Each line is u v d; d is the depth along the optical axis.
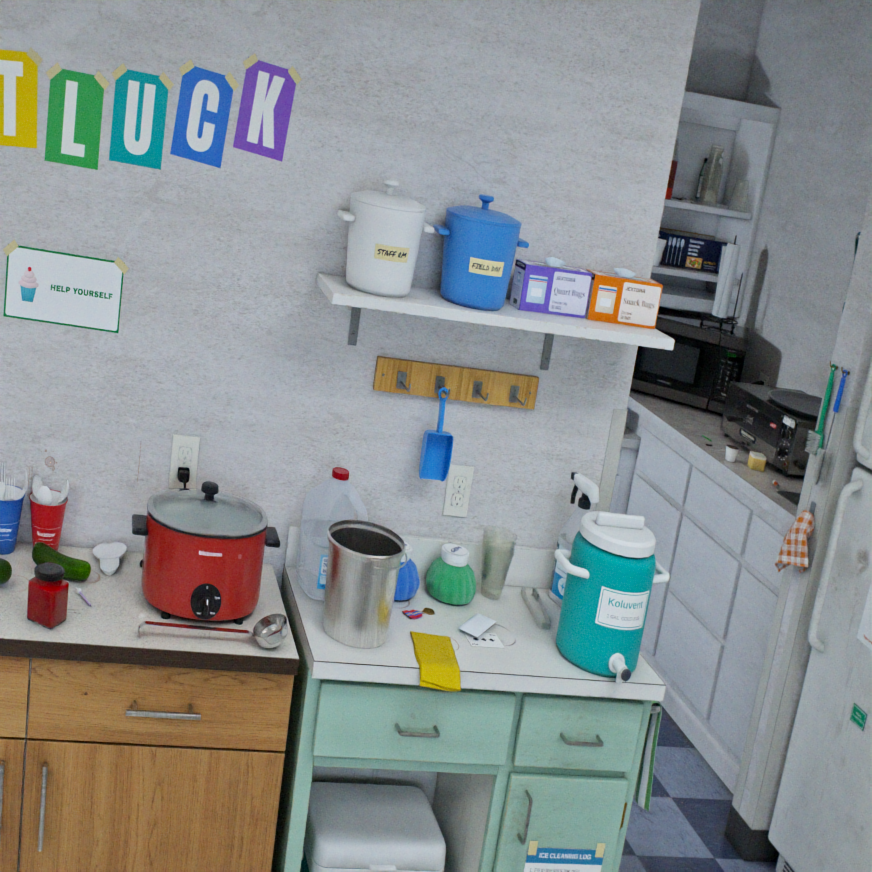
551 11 2.563
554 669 2.506
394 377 2.698
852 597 3.293
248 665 2.340
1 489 2.598
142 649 2.290
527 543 2.888
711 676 4.226
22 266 2.499
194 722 2.379
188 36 2.441
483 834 2.642
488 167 2.627
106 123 2.456
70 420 2.604
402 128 2.570
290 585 2.677
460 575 2.712
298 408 2.692
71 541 2.676
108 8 2.399
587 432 2.839
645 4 2.596
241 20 2.452
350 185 2.582
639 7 2.596
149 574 2.428
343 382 2.696
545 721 2.523
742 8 5.196
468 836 2.739
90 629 2.325
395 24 2.510
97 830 2.402
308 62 2.498
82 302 2.541
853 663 3.270
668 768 4.134
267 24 2.463
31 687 2.296
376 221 2.423
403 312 2.462
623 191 2.699
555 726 2.531
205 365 2.627
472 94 2.579
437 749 2.492
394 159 2.584
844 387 3.356
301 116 2.524
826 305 4.618
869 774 3.174
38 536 2.568
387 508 2.796
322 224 2.593
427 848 2.683
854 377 3.315
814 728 3.421
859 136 4.487
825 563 3.339
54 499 2.628
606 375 2.810
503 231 2.467
